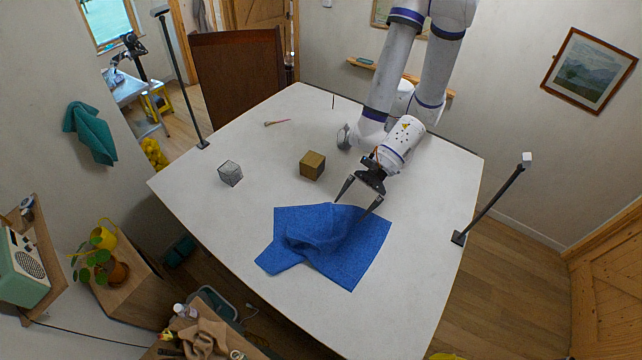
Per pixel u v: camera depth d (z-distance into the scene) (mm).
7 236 410
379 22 1564
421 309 718
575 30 865
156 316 1166
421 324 683
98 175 1007
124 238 1135
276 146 1253
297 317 705
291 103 1544
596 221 1353
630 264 982
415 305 729
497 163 1703
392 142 720
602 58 847
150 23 3007
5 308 359
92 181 985
